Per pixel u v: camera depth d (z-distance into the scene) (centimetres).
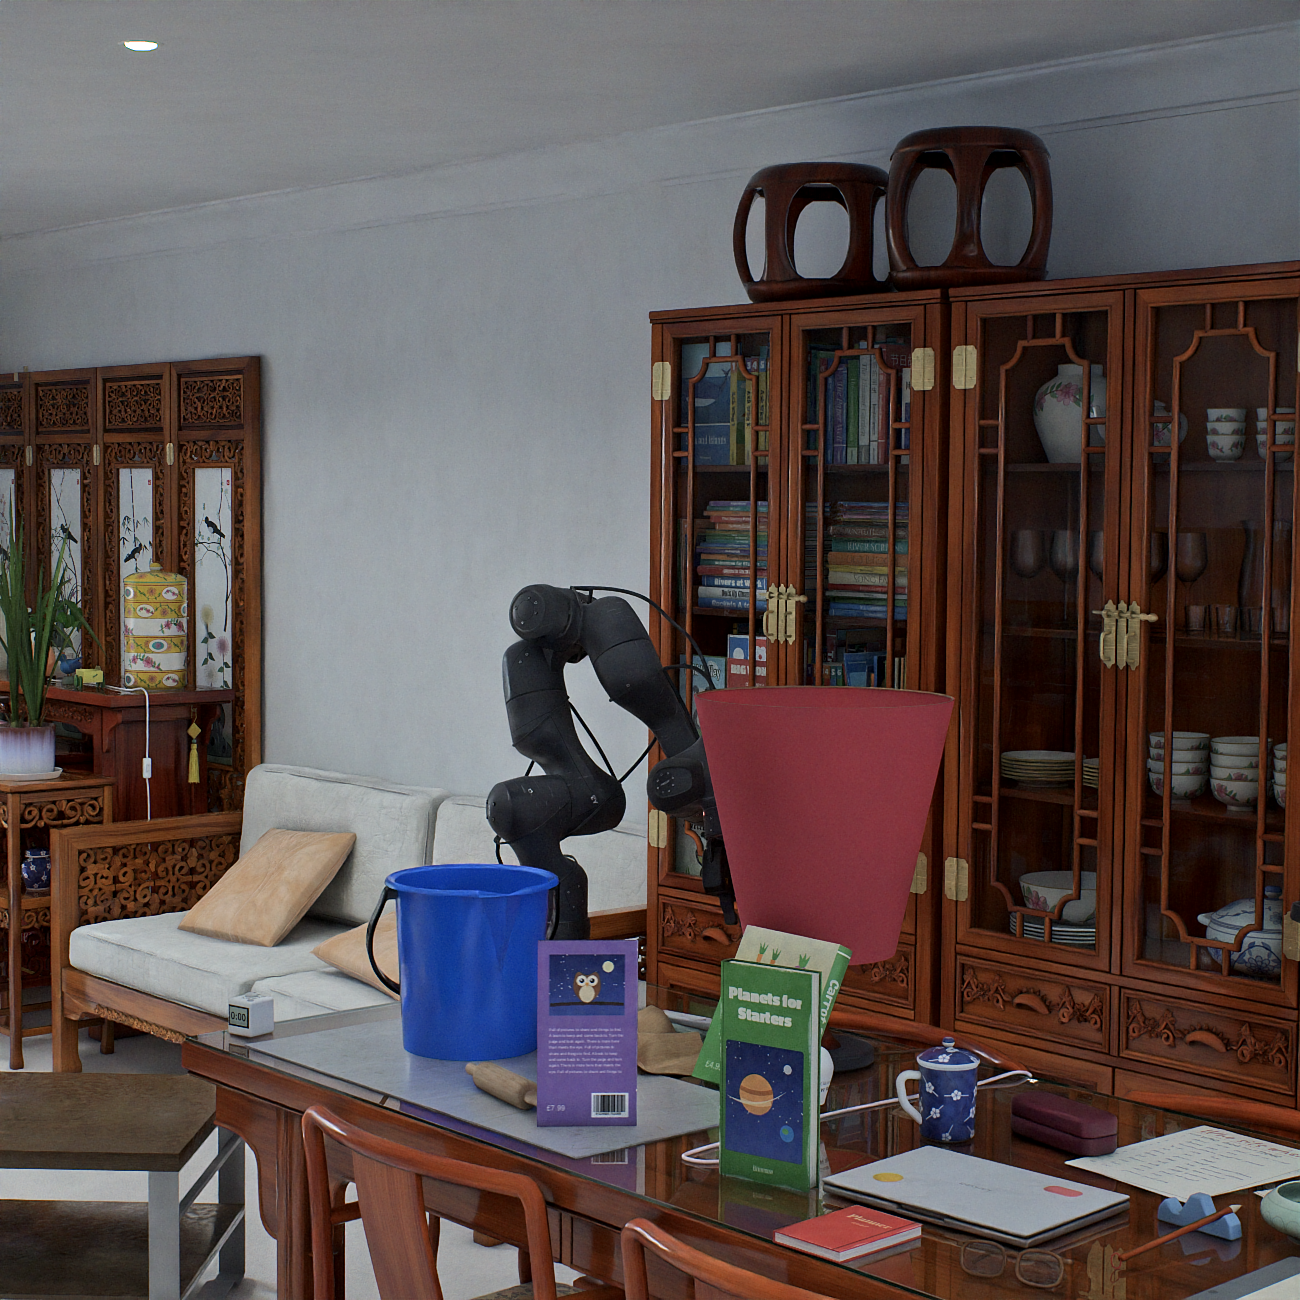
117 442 794.4
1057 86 490.7
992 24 446.7
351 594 702.3
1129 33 454.4
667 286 592.1
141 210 756.2
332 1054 363.7
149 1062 699.2
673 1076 355.5
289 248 720.6
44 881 705.0
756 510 515.4
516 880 379.3
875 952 354.1
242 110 555.1
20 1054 689.6
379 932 600.7
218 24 452.7
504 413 643.7
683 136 572.1
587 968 322.1
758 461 519.0
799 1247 272.3
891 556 485.0
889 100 520.4
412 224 672.5
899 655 493.5
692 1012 399.1
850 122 536.3
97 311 812.0
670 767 388.0
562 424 625.2
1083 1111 315.0
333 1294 345.7
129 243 788.3
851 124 536.7
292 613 726.7
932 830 479.0
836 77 504.9
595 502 616.2
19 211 761.6
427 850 644.7
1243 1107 343.5
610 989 322.4
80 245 811.7
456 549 662.4
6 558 861.5
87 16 446.0
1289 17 438.0
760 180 510.6
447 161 638.3
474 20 446.9
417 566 676.6
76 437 815.5
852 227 502.2
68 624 776.3
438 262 663.8
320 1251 344.1
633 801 609.1
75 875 681.2
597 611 401.5
